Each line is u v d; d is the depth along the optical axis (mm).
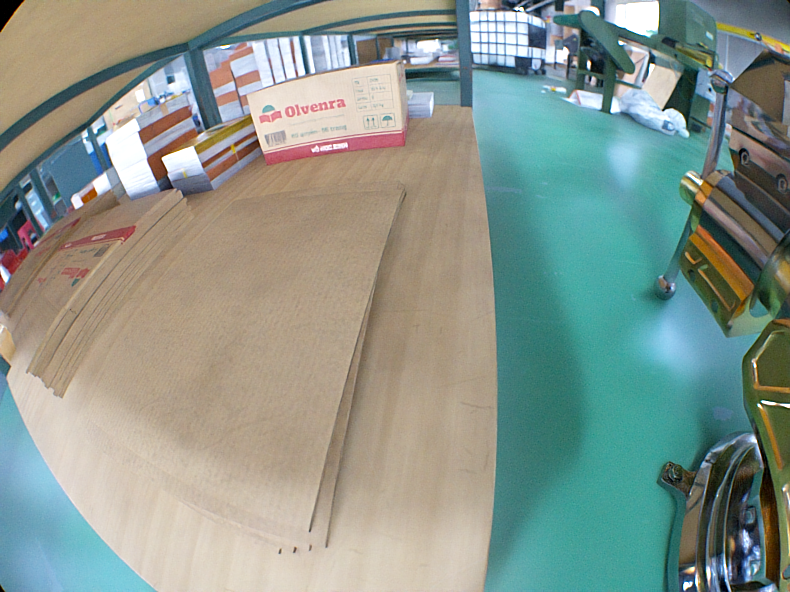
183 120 646
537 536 279
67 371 261
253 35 1169
